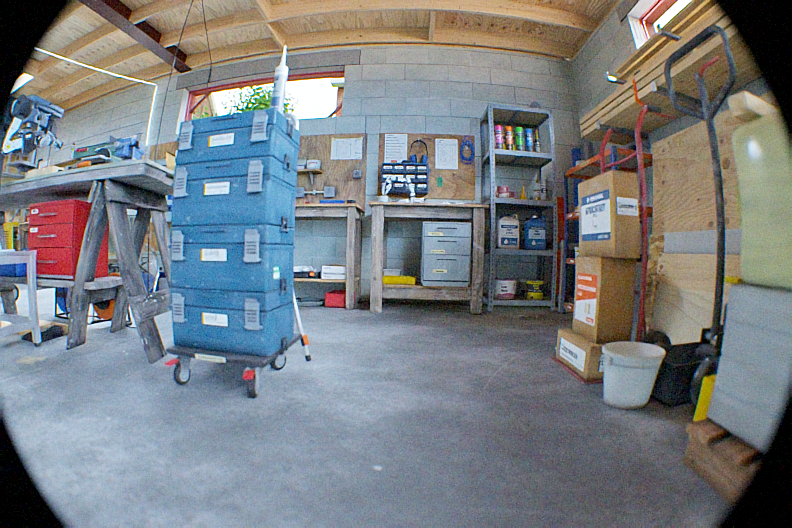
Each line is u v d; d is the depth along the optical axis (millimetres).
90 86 3580
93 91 3643
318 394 1210
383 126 3506
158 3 2290
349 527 544
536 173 3439
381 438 914
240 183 1139
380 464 780
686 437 705
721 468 447
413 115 3486
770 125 376
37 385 799
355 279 3257
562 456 764
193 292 1164
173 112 3630
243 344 1160
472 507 604
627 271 1282
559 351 1588
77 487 438
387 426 989
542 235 3071
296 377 1368
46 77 2817
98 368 1123
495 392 1247
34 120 1446
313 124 3544
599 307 1295
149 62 3475
